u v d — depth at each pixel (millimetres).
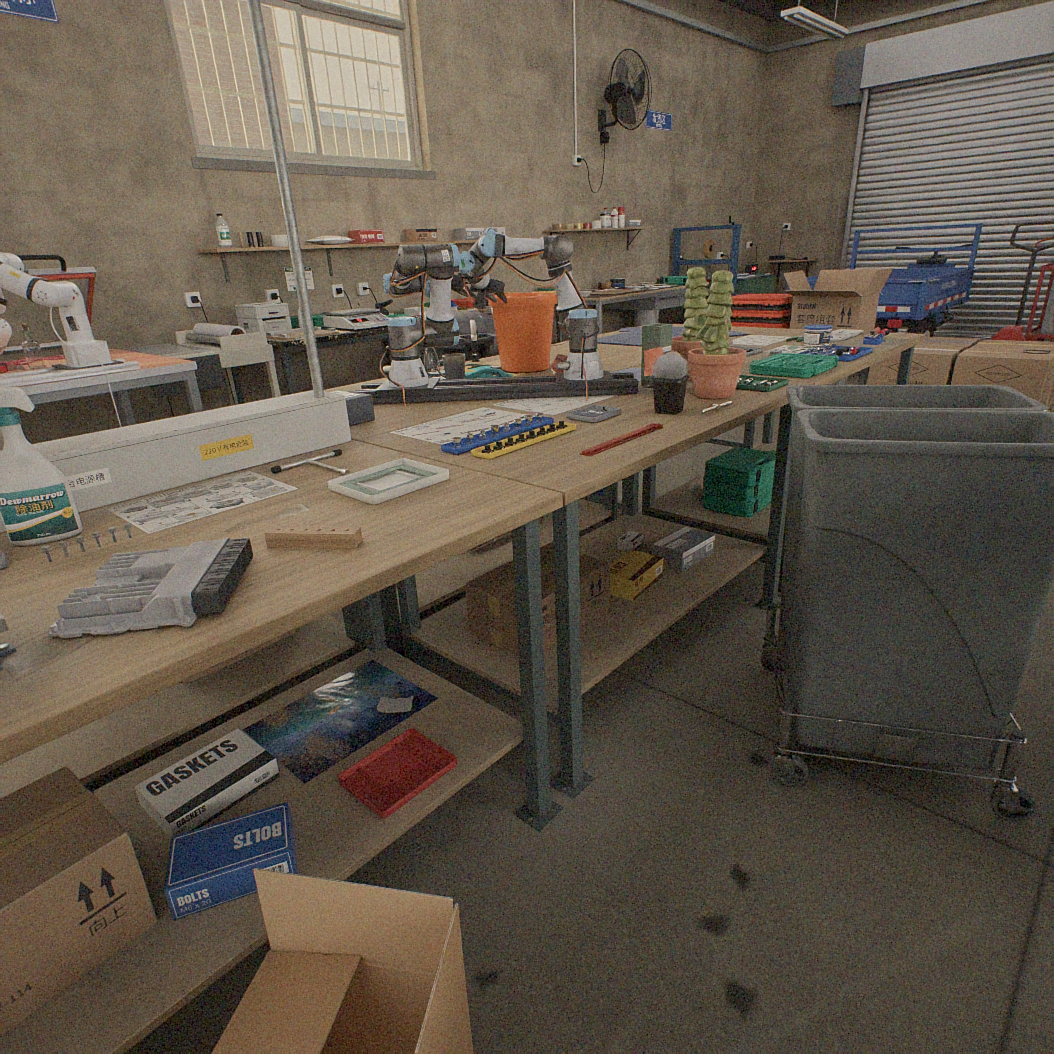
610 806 1634
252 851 1202
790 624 1824
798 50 8287
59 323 3755
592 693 2043
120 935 1116
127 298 3965
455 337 2196
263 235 4454
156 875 1252
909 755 1547
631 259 7424
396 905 971
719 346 1996
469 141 5495
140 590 947
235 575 1007
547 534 2622
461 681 2127
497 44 5492
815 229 8745
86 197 3723
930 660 1461
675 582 2211
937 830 1536
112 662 841
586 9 6122
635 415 1898
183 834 1245
